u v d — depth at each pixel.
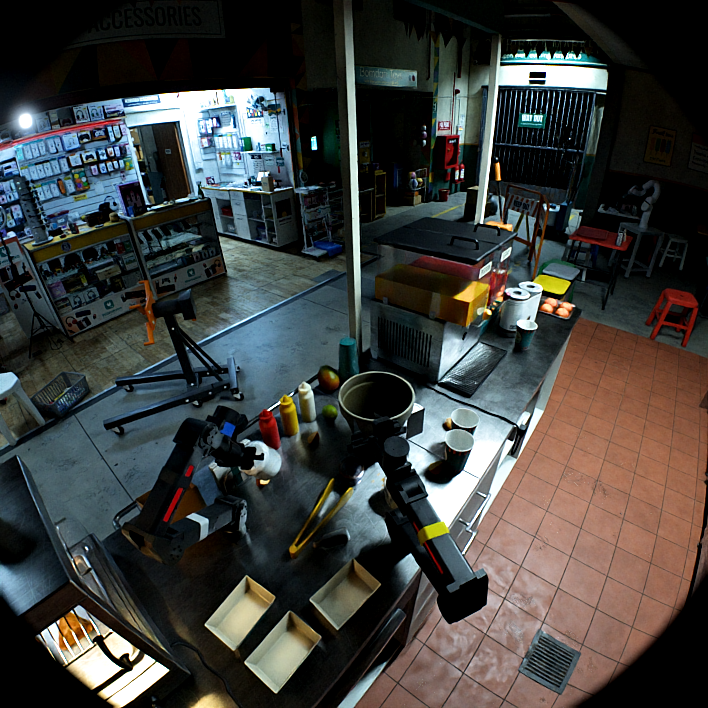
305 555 0.969
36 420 2.668
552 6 5.726
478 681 1.342
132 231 4.001
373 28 5.289
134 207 3.997
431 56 6.599
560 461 2.264
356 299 1.453
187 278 4.768
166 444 2.543
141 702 0.611
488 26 1.488
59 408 2.833
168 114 5.579
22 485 0.556
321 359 3.328
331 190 6.822
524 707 1.225
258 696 0.694
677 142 4.326
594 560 1.720
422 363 1.537
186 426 0.788
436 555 0.708
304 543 0.969
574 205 7.689
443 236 1.393
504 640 1.468
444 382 1.524
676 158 4.444
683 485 2.008
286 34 4.286
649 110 4.377
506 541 1.861
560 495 2.061
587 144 6.947
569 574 1.679
